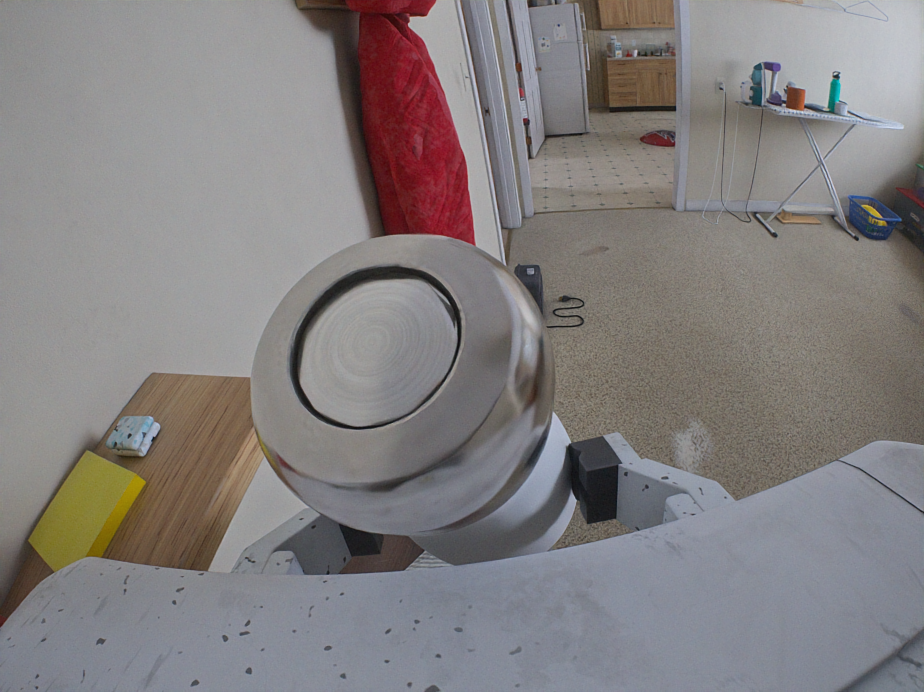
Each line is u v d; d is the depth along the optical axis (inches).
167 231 10.91
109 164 8.47
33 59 5.27
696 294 76.14
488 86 87.10
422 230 25.31
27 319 6.45
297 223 17.94
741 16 65.49
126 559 5.53
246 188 14.46
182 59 10.27
